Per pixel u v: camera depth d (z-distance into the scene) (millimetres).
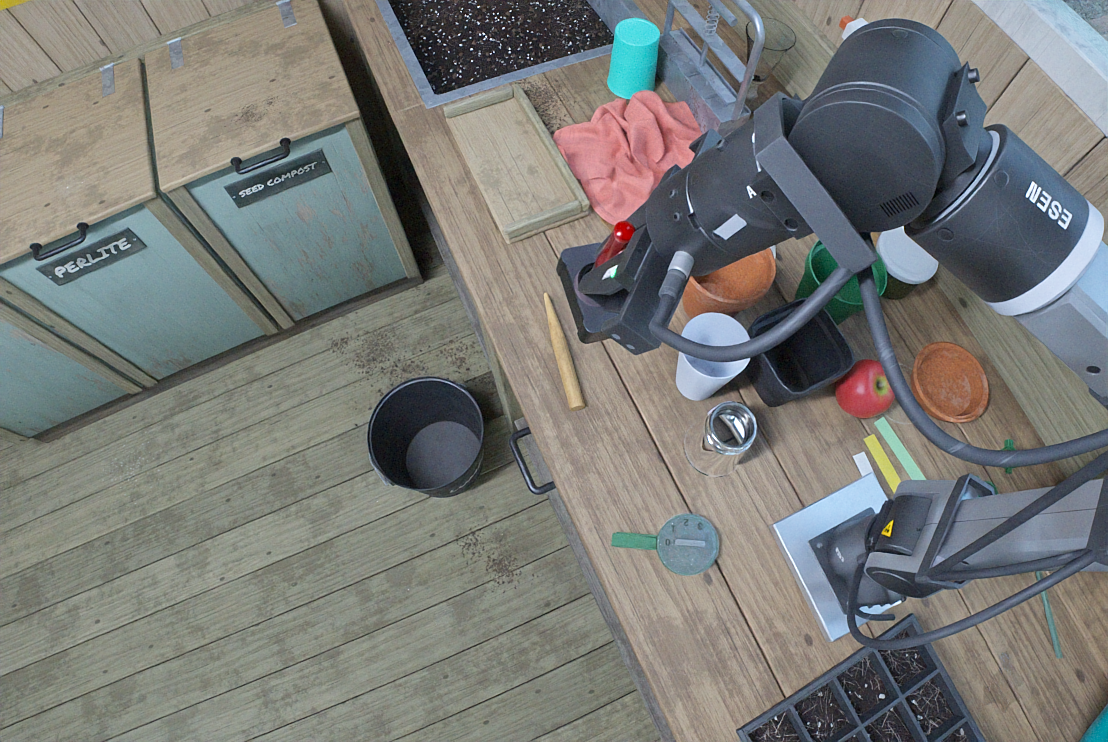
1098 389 234
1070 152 555
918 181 197
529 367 727
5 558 1436
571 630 1439
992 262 212
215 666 1369
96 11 1079
